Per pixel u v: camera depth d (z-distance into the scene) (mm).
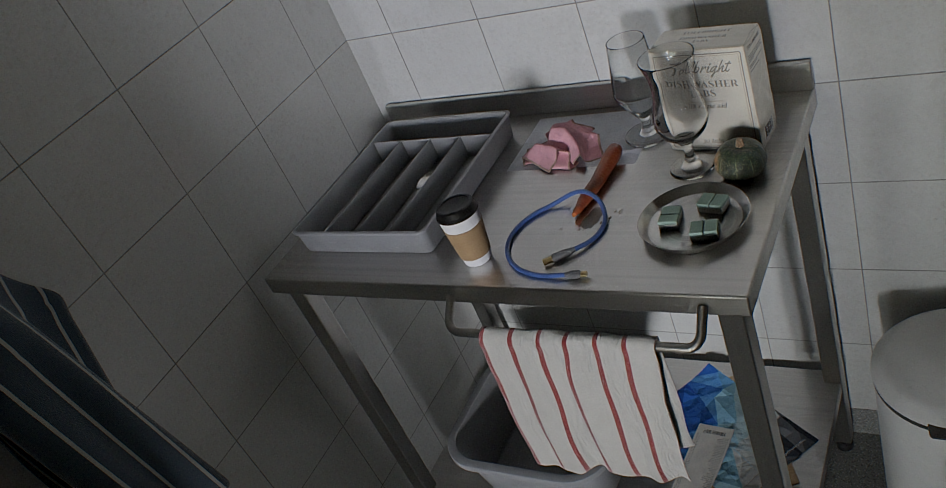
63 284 1231
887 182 1423
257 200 1536
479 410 1825
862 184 1446
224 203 1474
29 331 1092
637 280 1149
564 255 1236
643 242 1207
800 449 1614
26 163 1183
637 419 1225
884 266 1538
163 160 1369
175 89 1386
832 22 1284
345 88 1728
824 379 1712
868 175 1430
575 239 1271
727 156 1215
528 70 1584
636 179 1335
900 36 1255
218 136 1460
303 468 1647
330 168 1695
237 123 1495
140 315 1338
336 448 1724
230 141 1482
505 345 1236
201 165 1432
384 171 1593
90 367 1267
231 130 1484
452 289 1295
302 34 1624
